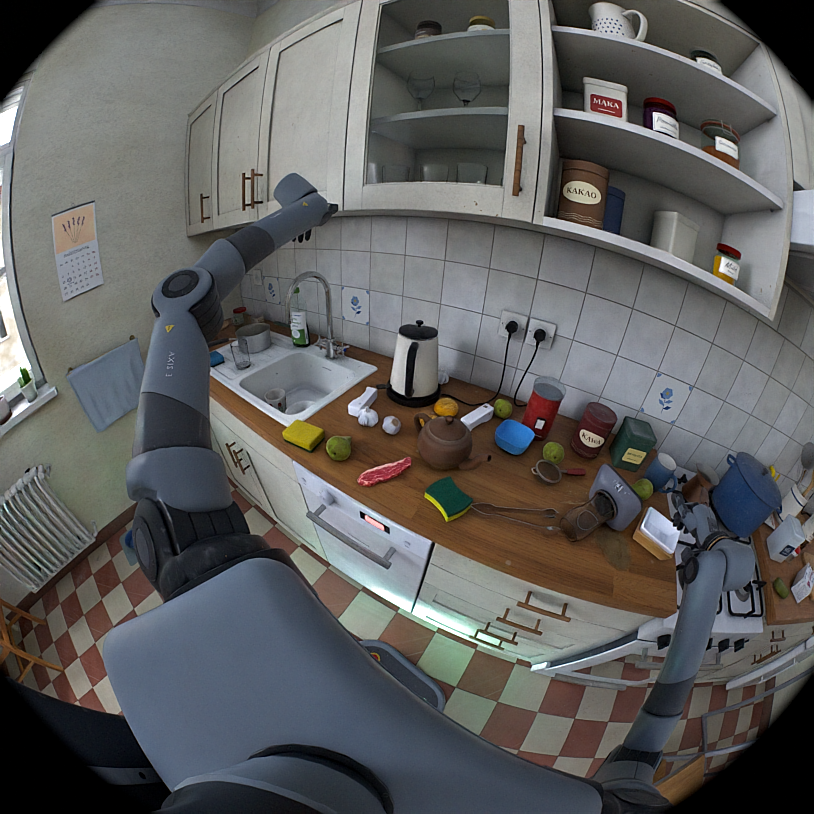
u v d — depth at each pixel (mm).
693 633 141
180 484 171
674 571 362
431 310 963
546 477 643
